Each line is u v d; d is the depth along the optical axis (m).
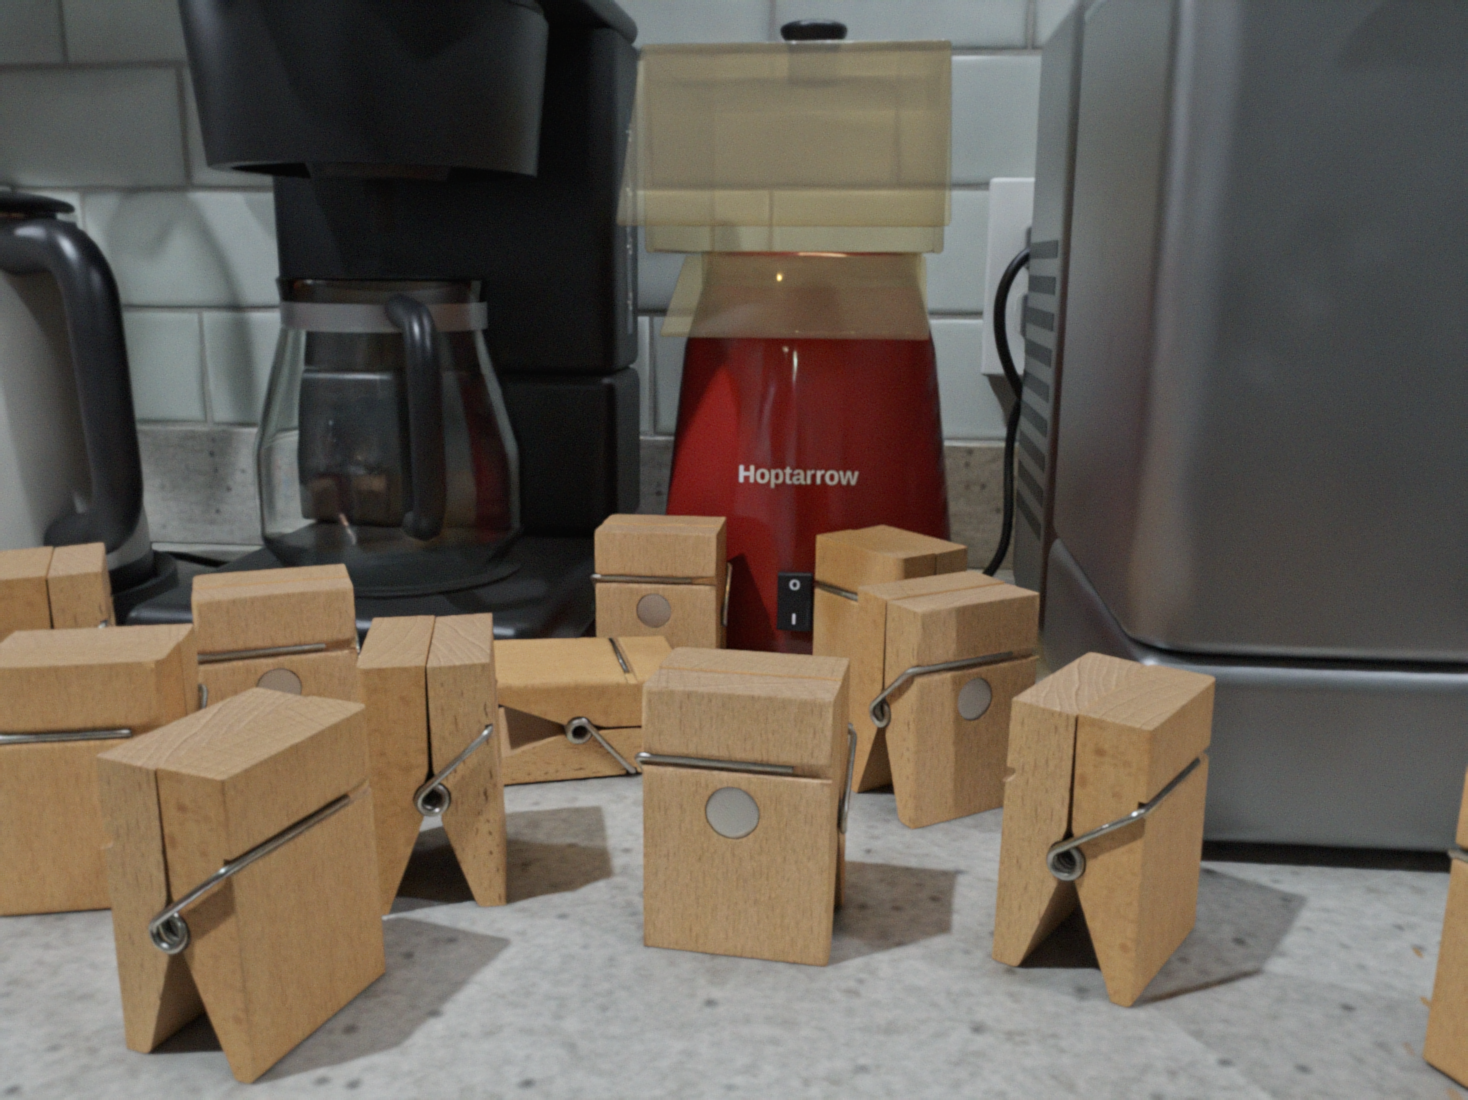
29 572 0.463
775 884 0.345
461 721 0.365
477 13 0.519
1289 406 0.371
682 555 0.537
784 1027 0.320
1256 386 0.370
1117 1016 0.325
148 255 0.832
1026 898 0.341
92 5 0.799
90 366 0.574
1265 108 0.353
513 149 0.555
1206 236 0.364
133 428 0.590
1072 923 0.371
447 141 0.525
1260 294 0.364
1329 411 0.370
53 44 0.807
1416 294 0.360
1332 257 0.360
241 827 0.286
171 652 0.372
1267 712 0.392
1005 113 0.750
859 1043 0.314
